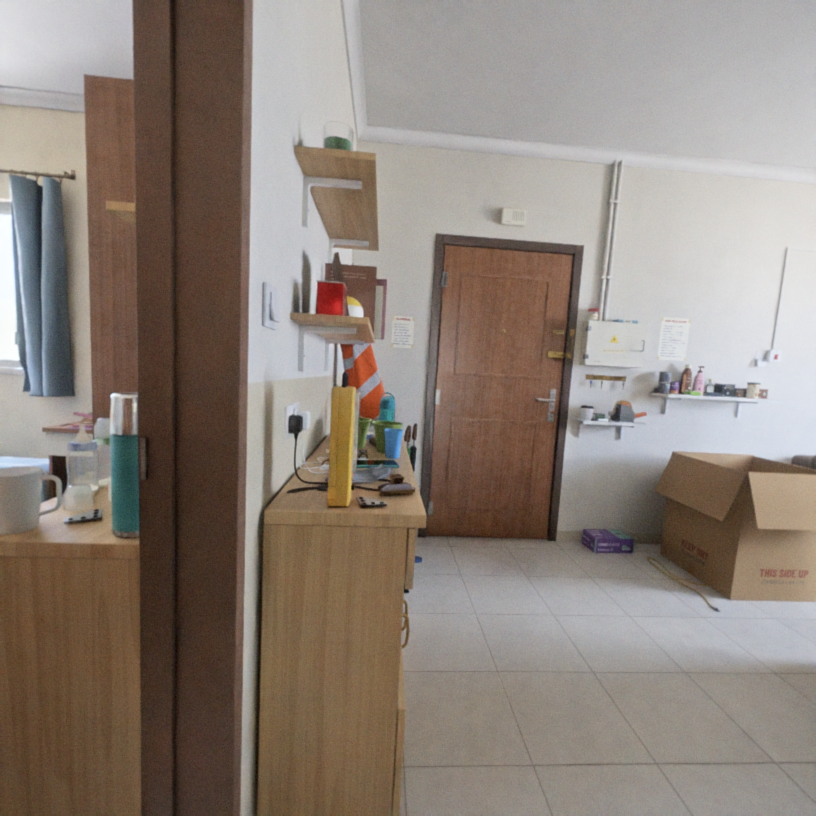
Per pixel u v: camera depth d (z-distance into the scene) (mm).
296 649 914
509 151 2753
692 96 2222
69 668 792
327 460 1326
